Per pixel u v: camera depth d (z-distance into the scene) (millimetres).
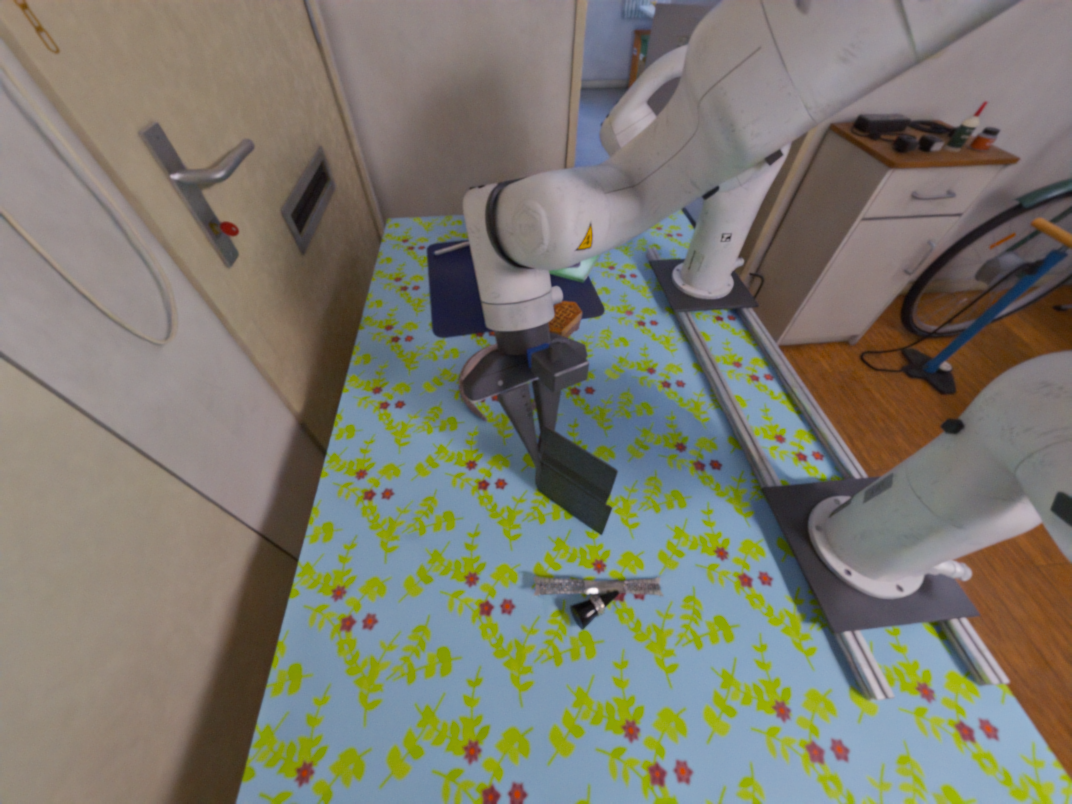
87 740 391
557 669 452
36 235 378
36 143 384
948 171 1253
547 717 426
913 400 1653
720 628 479
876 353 1824
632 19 3984
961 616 464
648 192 355
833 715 428
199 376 567
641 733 418
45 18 400
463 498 581
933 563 421
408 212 1540
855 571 485
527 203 303
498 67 1227
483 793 389
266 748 409
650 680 446
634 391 709
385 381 722
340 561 525
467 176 1460
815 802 386
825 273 1520
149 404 485
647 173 348
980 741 415
